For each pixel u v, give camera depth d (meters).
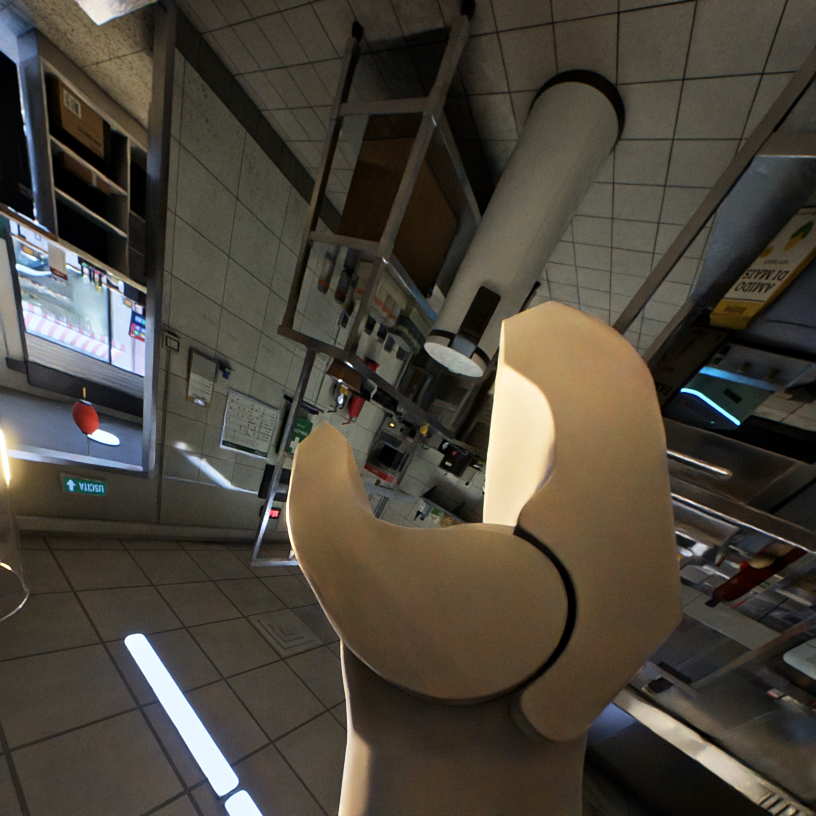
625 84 0.996
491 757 0.069
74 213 2.918
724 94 0.916
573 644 0.058
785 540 0.887
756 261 0.909
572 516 0.063
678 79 0.932
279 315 2.576
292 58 1.439
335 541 0.089
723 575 2.438
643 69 0.947
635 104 1.027
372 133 1.307
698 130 1.012
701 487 0.979
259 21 1.359
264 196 2.066
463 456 3.705
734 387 1.760
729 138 0.995
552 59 1.023
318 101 1.580
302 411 3.296
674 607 0.053
